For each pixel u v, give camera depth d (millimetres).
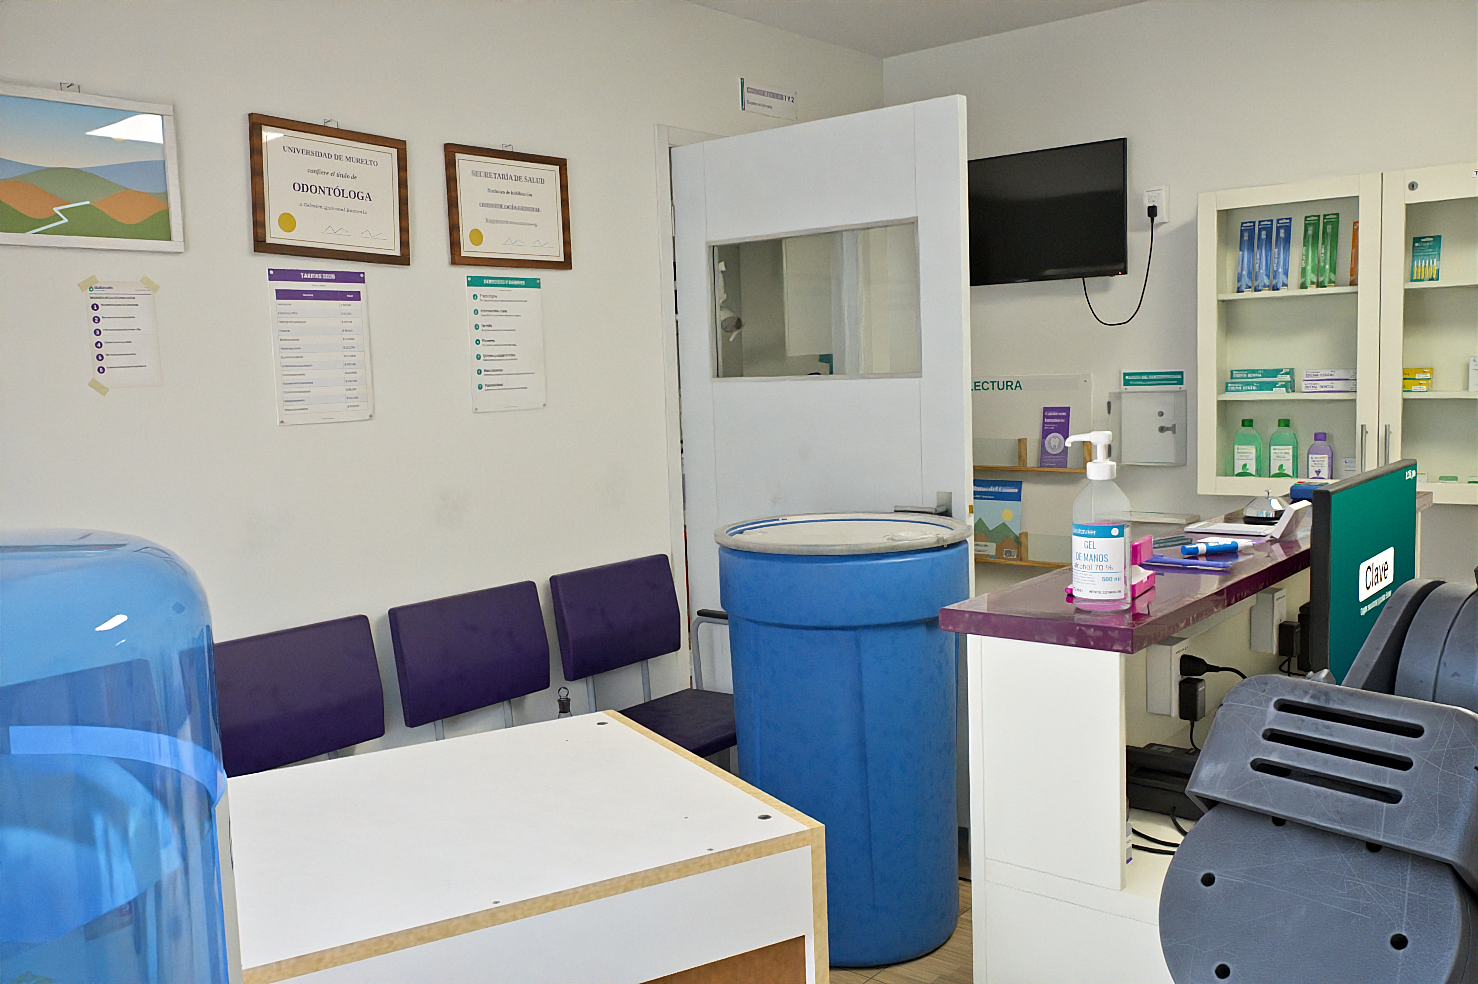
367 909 1241
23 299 2424
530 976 1260
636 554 3741
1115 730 1476
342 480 2972
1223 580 1717
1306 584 2645
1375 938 233
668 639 3722
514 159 3308
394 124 3047
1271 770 286
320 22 2886
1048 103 4247
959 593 2902
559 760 1692
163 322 2633
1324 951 237
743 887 1375
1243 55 3832
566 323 3495
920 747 2866
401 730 3125
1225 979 246
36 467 2453
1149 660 1989
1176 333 4046
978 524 4536
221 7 2705
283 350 2838
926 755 2894
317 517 2925
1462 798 230
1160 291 4066
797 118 4251
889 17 4081
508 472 3356
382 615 3071
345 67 2939
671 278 3796
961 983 2825
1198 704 1966
